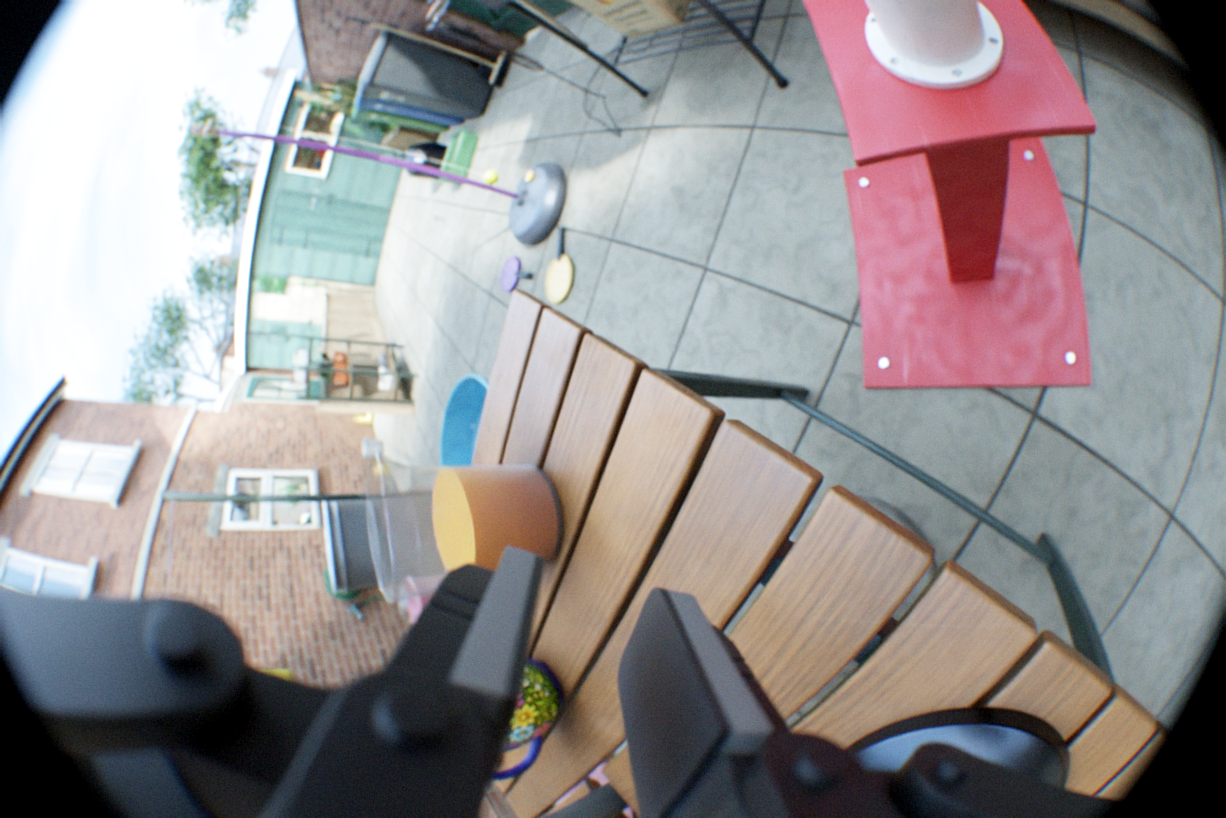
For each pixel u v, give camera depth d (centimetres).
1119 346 31.7
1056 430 43.6
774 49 90.0
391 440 414.3
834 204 81.7
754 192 98.9
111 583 121.4
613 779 26.7
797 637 17.5
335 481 389.9
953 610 11.8
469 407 214.2
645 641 5.8
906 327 68.8
